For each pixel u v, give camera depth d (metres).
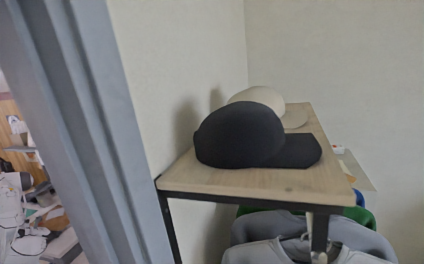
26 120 0.295
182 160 0.460
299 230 0.613
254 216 0.650
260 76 1.337
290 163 0.378
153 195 0.369
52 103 0.259
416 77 1.109
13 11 0.222
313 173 0.352
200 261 0.610
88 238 0.341
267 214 0.634
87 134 0.270
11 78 0.273
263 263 0.552
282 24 1.198
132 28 0.338
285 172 0.365
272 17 1.199
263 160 0.390
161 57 0.417
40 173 2.401
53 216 1.707
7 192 0.944
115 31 0.304
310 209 0.324
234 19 1.005
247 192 0.337
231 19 0.949
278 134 0.399
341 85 1.224
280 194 0.321
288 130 0.561
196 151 0.446
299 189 0.316
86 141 0.275
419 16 1.019
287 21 1.185
